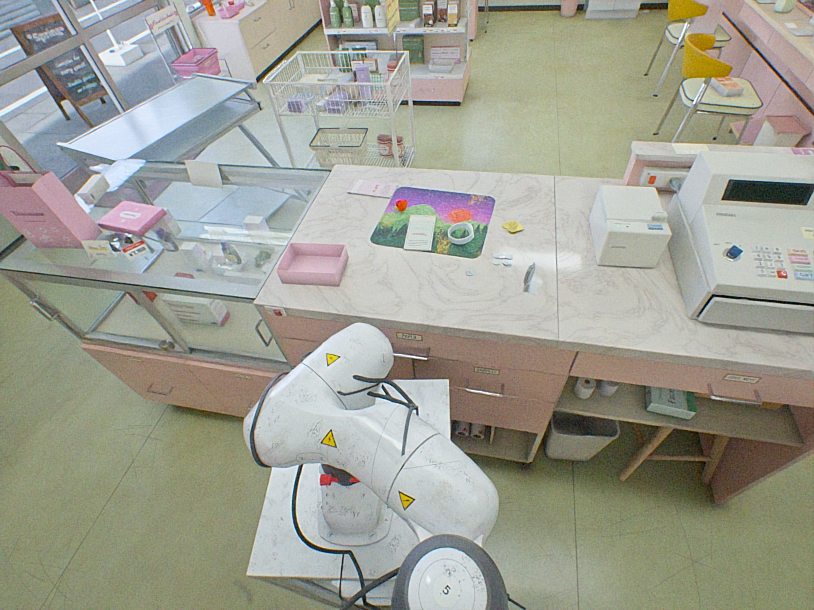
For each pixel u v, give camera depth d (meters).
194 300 1.430
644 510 1.495
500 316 0.969
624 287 1.002
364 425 0.518
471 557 0.365
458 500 0.450
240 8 4.157
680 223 1.016
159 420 1.864
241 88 2.234
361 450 0.506
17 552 1.541
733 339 0.886
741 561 1.374
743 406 1.196
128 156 1.815
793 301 0.827
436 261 1.106
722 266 0.846
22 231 1.217
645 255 1.002
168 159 1.983
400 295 1.034
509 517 1.510
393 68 2.531
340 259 1.066
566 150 3.117
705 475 1.509
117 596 1.428
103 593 1.437
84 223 1.235
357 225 1.230
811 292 0.800
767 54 3.061
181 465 1.721
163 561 1.491
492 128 3.415
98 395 1.973
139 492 1.659
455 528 0.442
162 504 1.622
